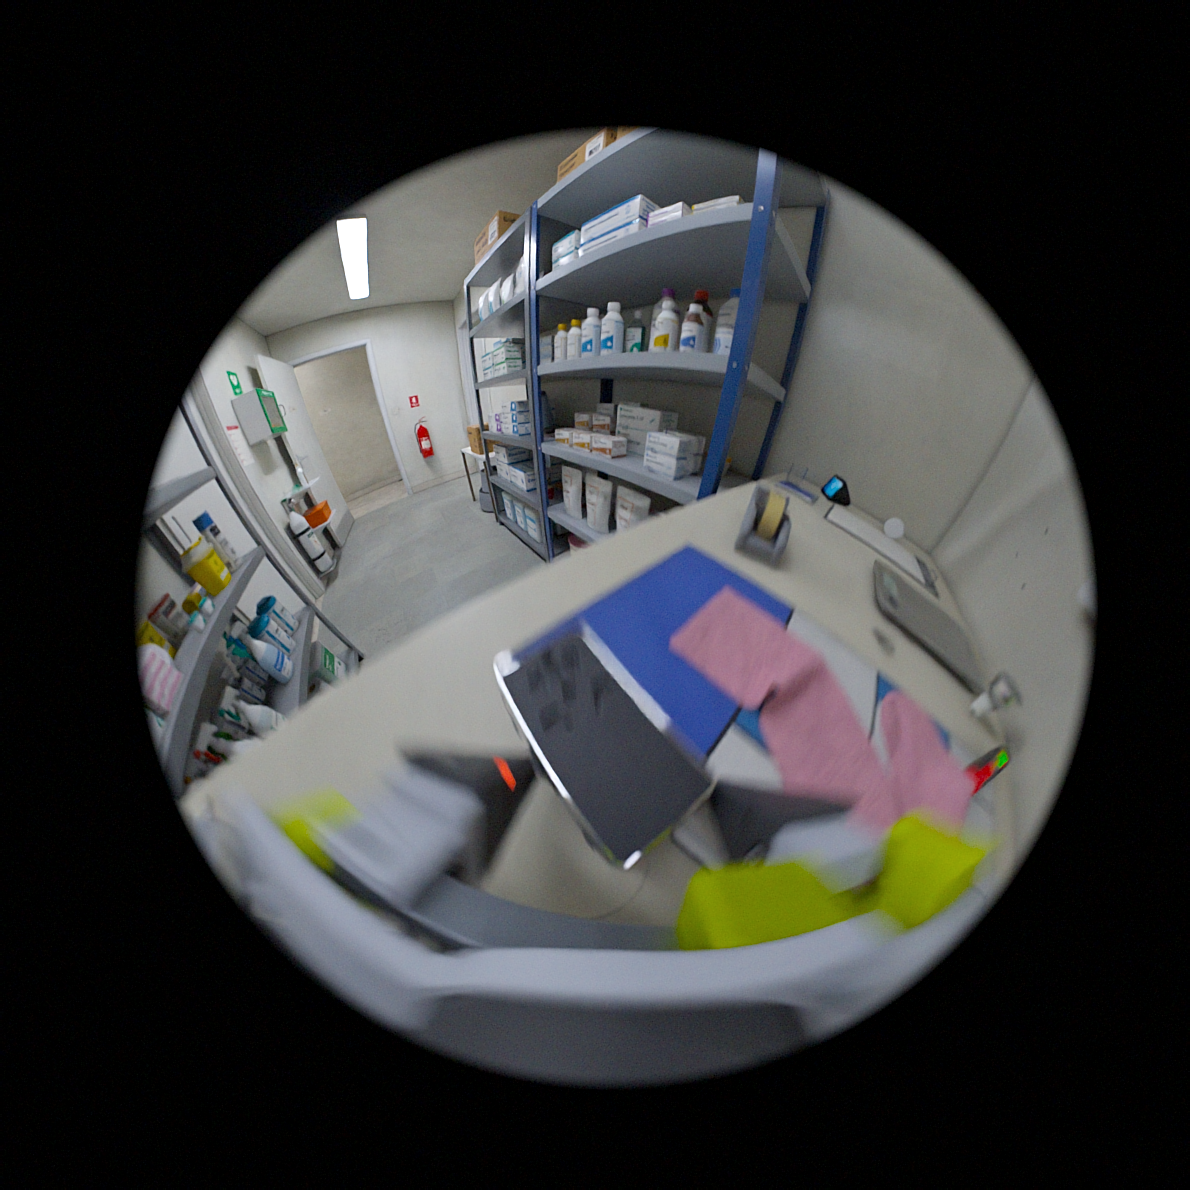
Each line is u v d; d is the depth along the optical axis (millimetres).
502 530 1970
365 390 1998
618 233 273
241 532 542
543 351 888
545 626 183
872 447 467
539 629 180
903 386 300
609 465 789
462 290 1234
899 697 138
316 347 806
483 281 680
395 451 2194
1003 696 79
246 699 305
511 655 159
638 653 168
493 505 1943
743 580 233
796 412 586
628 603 200
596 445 835
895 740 113
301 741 89
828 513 451
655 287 483
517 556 1718
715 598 208
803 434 612
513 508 1784
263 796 52
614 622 186
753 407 679
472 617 183
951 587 311
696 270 344
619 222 245
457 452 2822
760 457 764
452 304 1450
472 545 1802
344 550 1751
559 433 950
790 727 130
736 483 759
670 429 729
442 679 144
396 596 1370
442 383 2080
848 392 431
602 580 222
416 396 1968
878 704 138
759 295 237
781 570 259
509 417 1172
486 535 1910
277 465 866
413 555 1694
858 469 535
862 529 424
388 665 144
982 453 209
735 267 288
